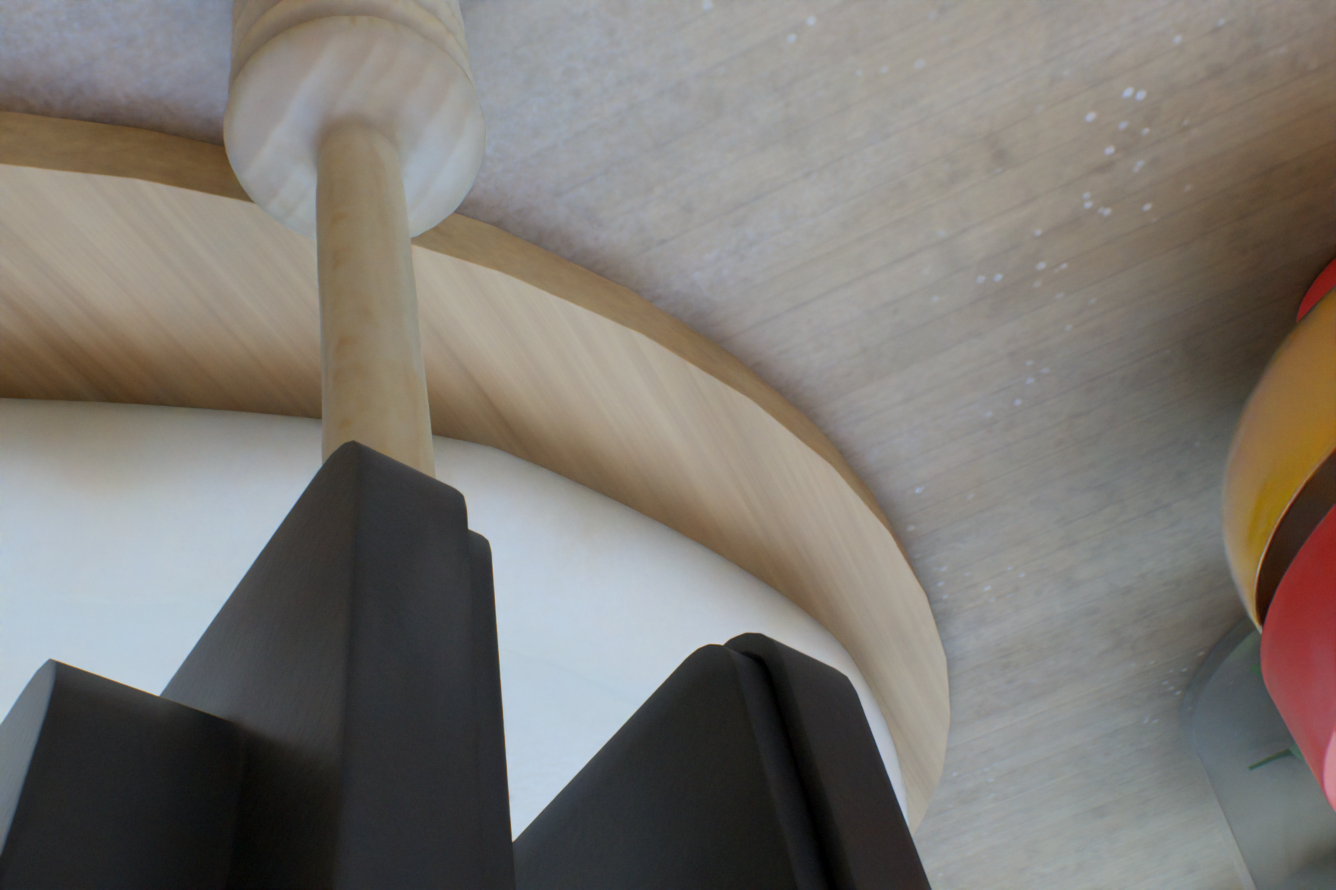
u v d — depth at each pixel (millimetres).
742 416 156
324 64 96
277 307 131
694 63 131
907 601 191
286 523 57
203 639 60
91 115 122
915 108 141
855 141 142
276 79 96
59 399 133
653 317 149
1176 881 307
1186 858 298
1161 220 159
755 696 60
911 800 237
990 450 183
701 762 59
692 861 57
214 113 125
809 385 167
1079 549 204
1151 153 152
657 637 152
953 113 142
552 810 68
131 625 149
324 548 50
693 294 152
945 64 137
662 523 167
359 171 93
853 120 140
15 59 117
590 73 130
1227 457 156
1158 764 262
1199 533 208
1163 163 153
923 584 202
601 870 62
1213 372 181
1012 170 149
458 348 140
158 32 118
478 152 104
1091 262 162
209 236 124
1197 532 208
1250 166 156
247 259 126
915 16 133
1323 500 181
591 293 143
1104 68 142
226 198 121
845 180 145
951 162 147
